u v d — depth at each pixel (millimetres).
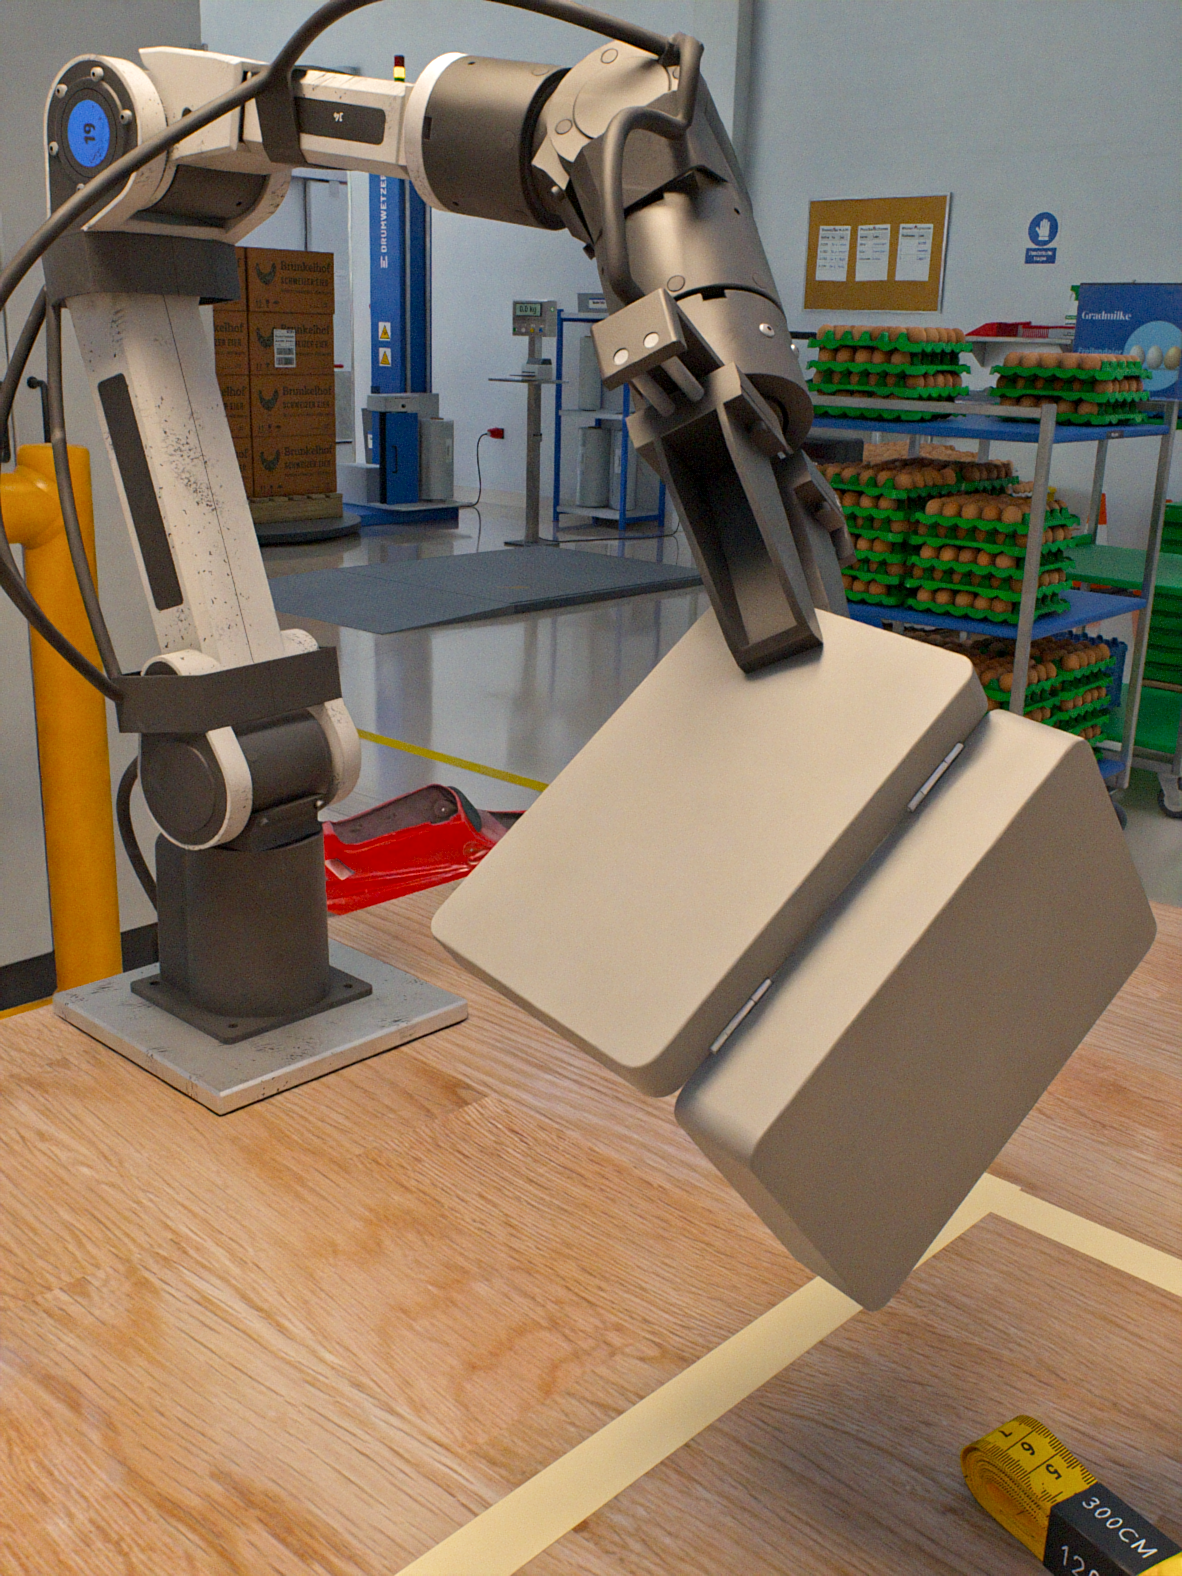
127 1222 612
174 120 654
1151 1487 486
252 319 8849
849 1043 393
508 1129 692
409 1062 752
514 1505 471
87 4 2495
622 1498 475
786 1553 455
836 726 436
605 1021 407
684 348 444
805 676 455
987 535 3419
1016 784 415
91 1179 642
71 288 684
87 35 2506
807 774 430
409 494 9934
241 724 729
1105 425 3633
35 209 2505
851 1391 526
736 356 493
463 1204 632
